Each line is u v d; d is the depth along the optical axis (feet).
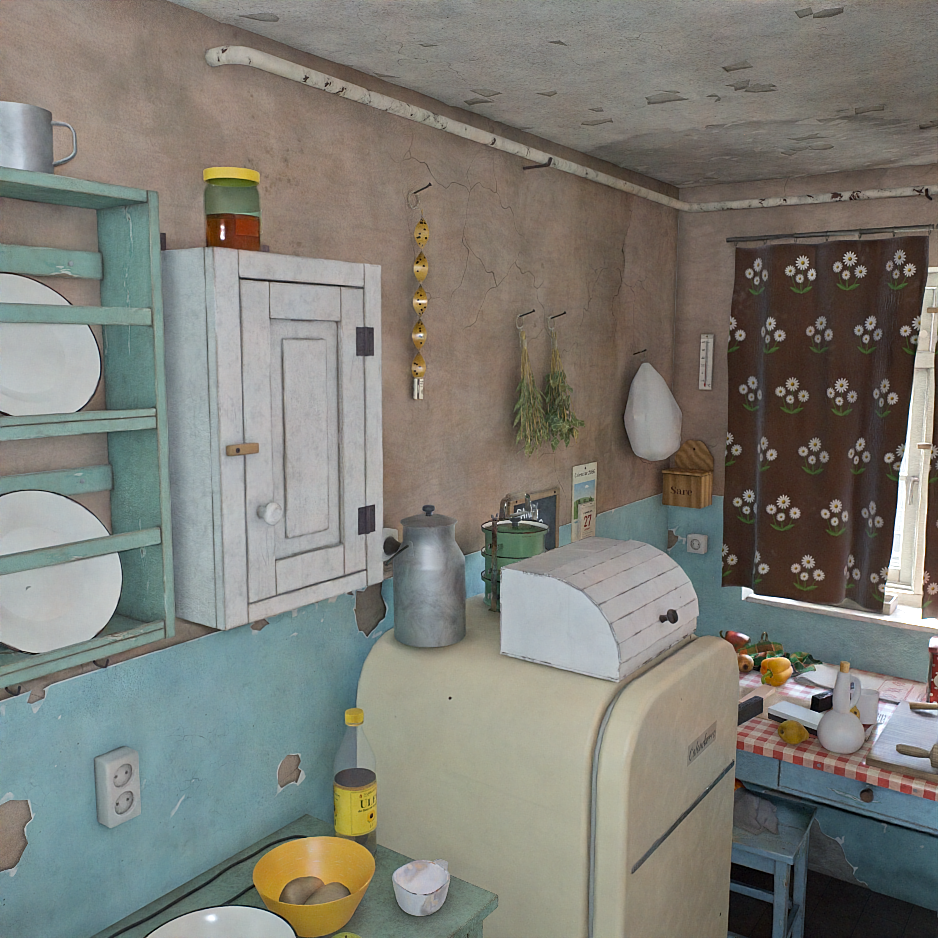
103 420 4.134
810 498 9.476
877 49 5.405
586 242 8.546
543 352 8.071
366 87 5.959
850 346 9.134
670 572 6.034
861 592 9.423
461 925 4.889
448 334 6.907
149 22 4.629
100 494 4.634
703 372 10.207
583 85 6.159
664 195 9.309
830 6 4.704
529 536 6.503
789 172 9.217
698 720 5.703
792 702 8.550
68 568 4.338
